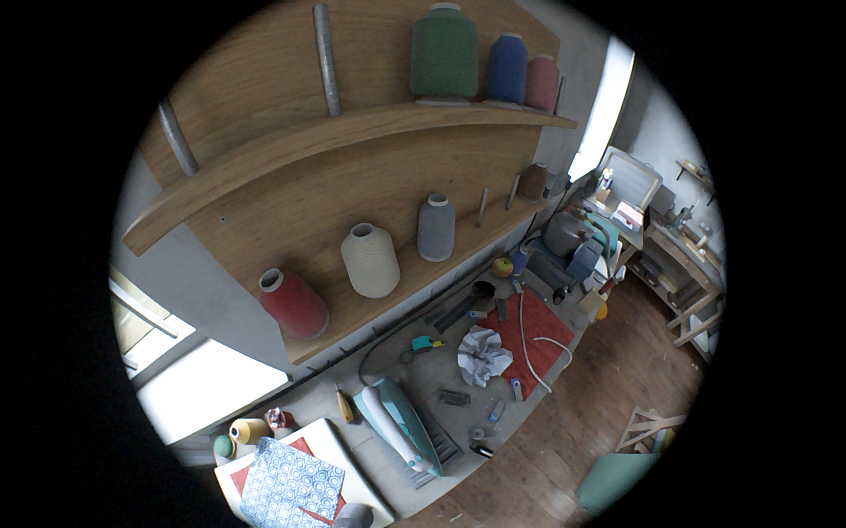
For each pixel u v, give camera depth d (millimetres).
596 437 798
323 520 199
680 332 1133
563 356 484
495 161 369
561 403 1025
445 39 102
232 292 210
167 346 332
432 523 590
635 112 979
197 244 146
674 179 961
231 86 79
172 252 125
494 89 188
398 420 341
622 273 761
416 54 122
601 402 958
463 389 453
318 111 144
